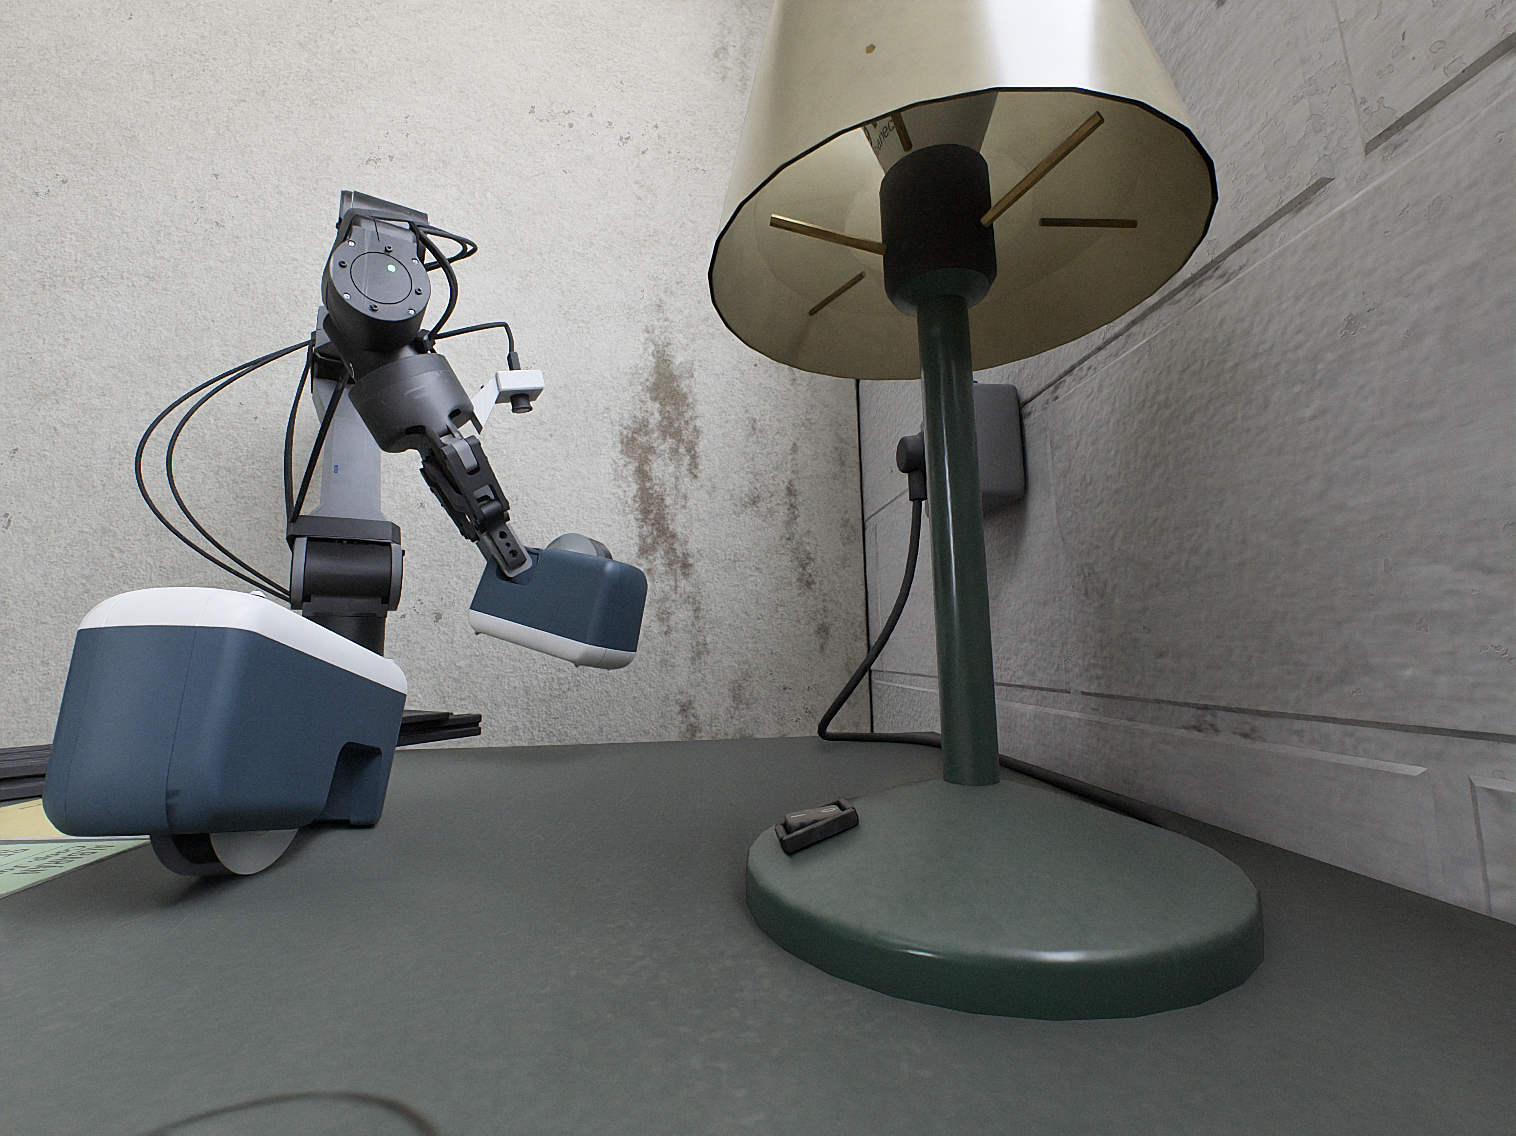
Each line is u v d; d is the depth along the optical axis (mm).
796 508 856
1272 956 153
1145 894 152
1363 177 219
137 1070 117
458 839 269
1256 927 151
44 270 792
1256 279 261
